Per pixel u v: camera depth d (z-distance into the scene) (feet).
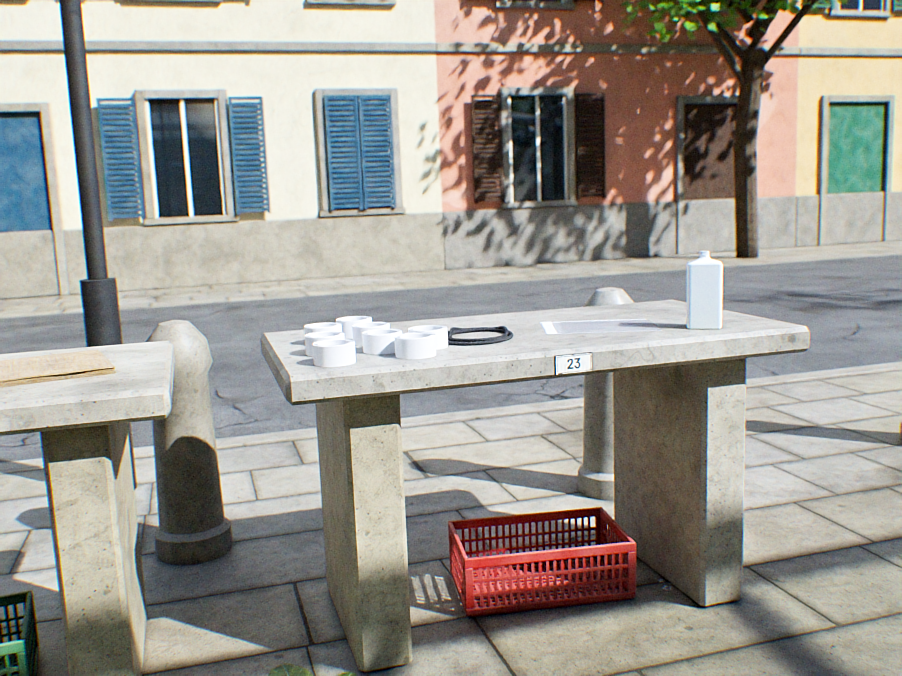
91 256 11.497
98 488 6.359
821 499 10.692
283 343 7.847
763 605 8.082
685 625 7.778
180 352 9.244
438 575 9.009
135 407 6.098
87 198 11.375
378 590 7.099
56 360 7.081
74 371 6.629
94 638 6.505
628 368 7.180
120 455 7.117
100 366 6.775
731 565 8.062
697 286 7.643
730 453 7.879
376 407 6.871
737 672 6.994
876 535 9.547
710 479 7.858
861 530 9.701
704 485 7.868
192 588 8.928
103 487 6.368
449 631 7.846
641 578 8.748
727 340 7.391
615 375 9.324
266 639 7.830
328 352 6.647
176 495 9.460
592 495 11.056
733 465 7.907
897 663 7.017
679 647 7.412
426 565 9.264
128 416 6.093
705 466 7.836
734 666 7.083
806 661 7.108
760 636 7.533
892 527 9.746
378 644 7.168
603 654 7.352
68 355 7.299
